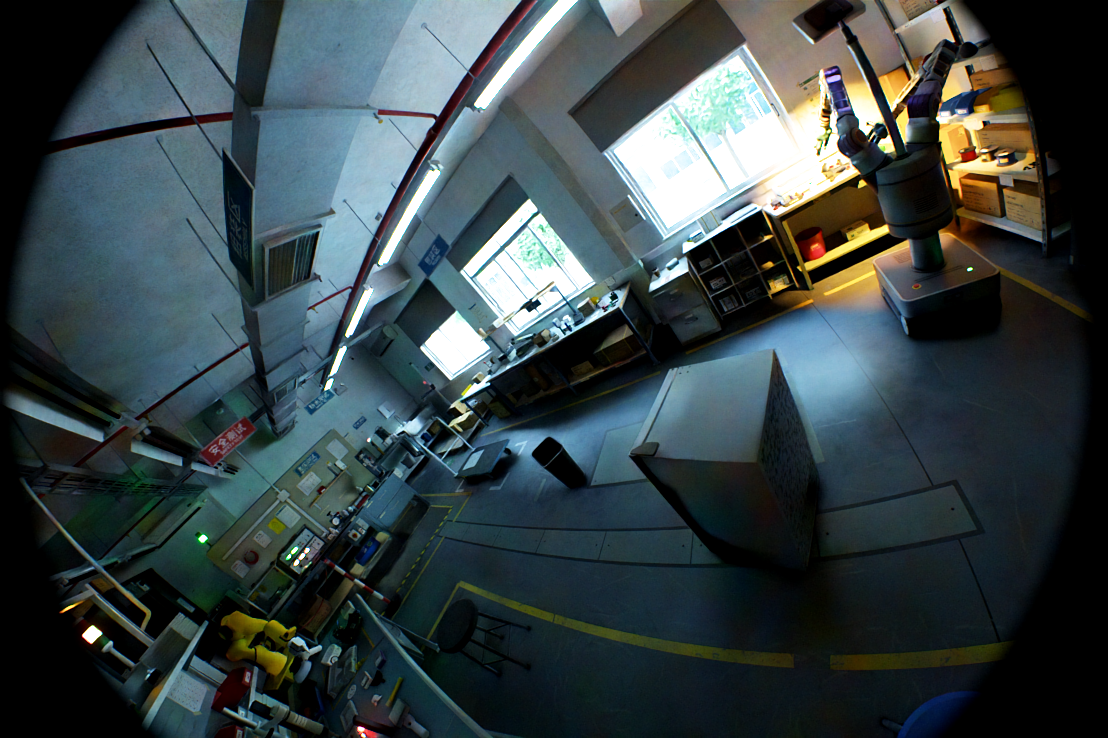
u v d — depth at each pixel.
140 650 1.365
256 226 0.896
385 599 2.388
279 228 1.008
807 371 1.618
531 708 1.042
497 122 2.774
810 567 0.878
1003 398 0.638
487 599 1.872
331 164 0.964
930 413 0.881
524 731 0.950
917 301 1.044
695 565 1.231
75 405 0.603
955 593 0.453
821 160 1.904
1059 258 0.582
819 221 2.192
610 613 1.291
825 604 0.740
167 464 2.650
